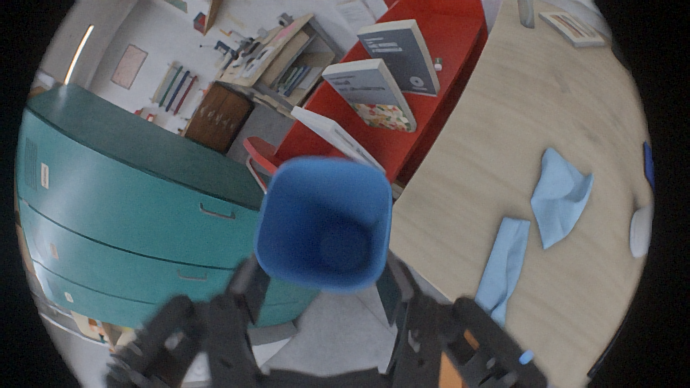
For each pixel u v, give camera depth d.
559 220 0.117
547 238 0.125
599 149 0.083
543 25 0.136
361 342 1.015
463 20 0.381
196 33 2.193
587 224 0.092
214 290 0.681
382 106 0.357
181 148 0.608
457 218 0.214
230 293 0.064
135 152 0.359
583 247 0.090
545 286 0.116
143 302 0.459
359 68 0.278
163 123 2.679
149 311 0.488
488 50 0.228
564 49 0.111
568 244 0.109
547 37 0.137
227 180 0.673
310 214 0.151
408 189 0.266
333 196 0.139
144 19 1.317
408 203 0.260
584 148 0.106
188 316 0.050
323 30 1.105
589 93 0.087
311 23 0.984
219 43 1.876
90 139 0.212
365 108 0.396
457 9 0.372
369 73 0.274
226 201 0.549
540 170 0.156
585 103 0.098
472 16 0.356
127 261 0.376
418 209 0.249
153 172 0.375
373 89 0.314
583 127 0.106
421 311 0.059
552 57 0.137
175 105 2.683
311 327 1.252
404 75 0.380
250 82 0.986
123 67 1.556
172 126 2.832
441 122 0.706
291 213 0.127
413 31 0.251
